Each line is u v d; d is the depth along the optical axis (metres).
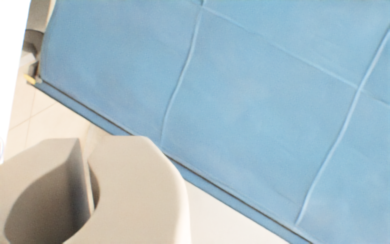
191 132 2.042
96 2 2.055
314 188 1.917
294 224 2.022
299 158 1.913
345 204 1.890
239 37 1.856
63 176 0.236
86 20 2.102
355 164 1.853
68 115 3.051
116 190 0.213
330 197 1.904
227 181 2.073
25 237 0.218
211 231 3.154
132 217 0.200
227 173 2.057
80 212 0.257
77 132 3.208
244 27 1.837
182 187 0.215
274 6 1.790
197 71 1.986
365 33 1.708
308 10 1.756
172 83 2.026
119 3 2.007
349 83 1.758
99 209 0.203
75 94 2.226
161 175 0.221
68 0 2.107
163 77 2.035
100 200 0.208
